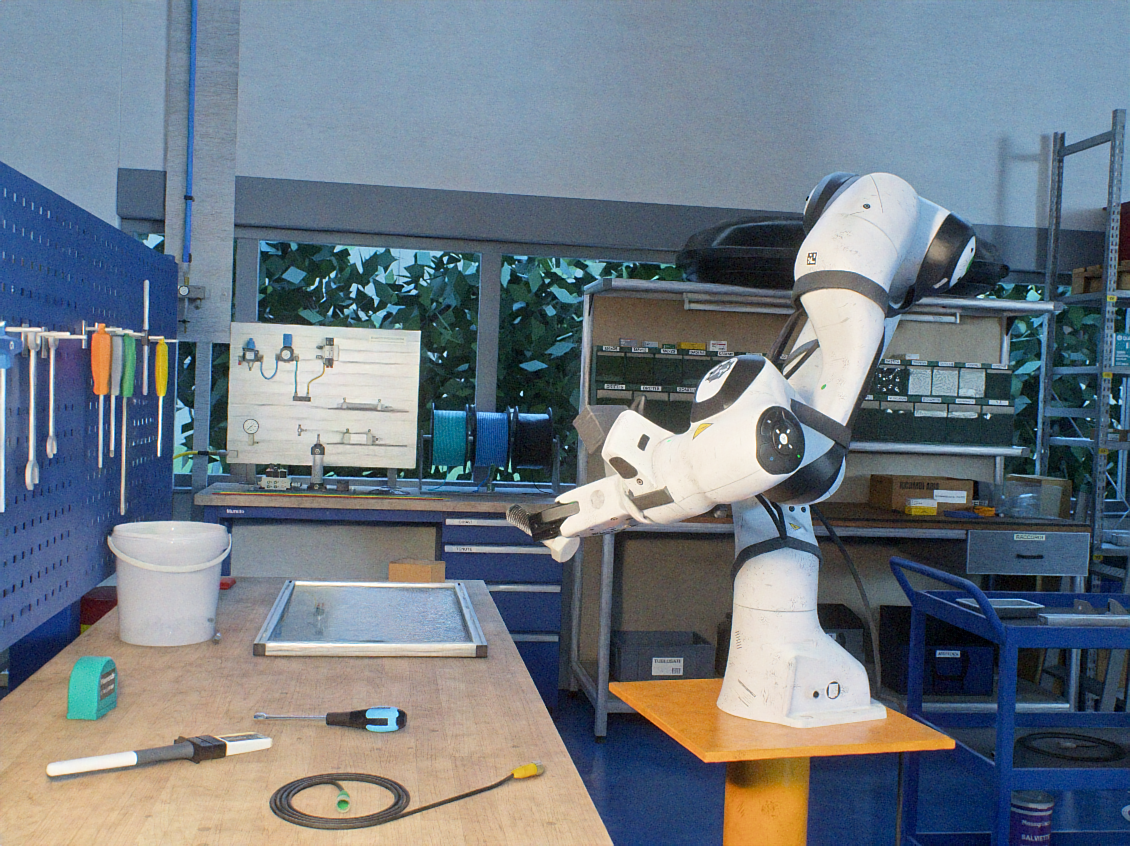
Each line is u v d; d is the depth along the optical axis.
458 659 2.012
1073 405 9.103
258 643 1.973
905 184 1.422
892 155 5.631
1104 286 5.242
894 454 5.546
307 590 2.603
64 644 2.153
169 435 2.631
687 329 5.380
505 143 5.359
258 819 1.247
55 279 1.694
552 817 1.287
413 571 2.692
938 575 2.902
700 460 1.216
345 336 5.209
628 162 5.445
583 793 1.367
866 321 1.364
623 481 1.308
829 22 5.564
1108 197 5.238
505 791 1.363
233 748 1.454
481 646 2.027
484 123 5.342
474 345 7.961
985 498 5.346
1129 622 2.874
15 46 5.042
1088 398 8.763
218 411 7.756
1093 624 2.859
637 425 1.283
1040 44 5.722
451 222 5.323
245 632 2.159
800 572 1.564
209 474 5.303
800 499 1.303
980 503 5.341
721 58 5.493
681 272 9.348
